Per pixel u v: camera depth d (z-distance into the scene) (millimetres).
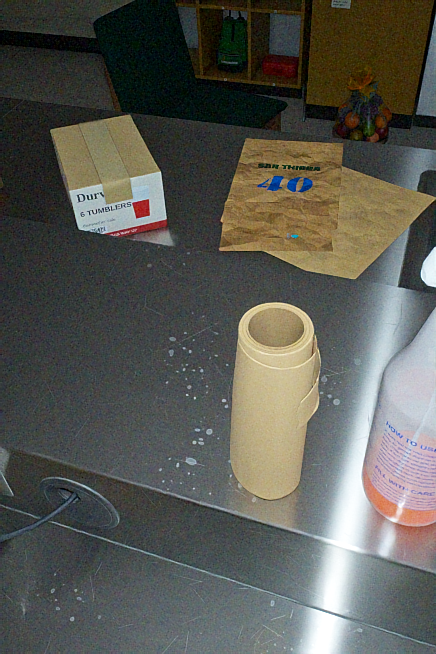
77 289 788
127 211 1079
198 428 624
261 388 450
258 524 551
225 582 658
